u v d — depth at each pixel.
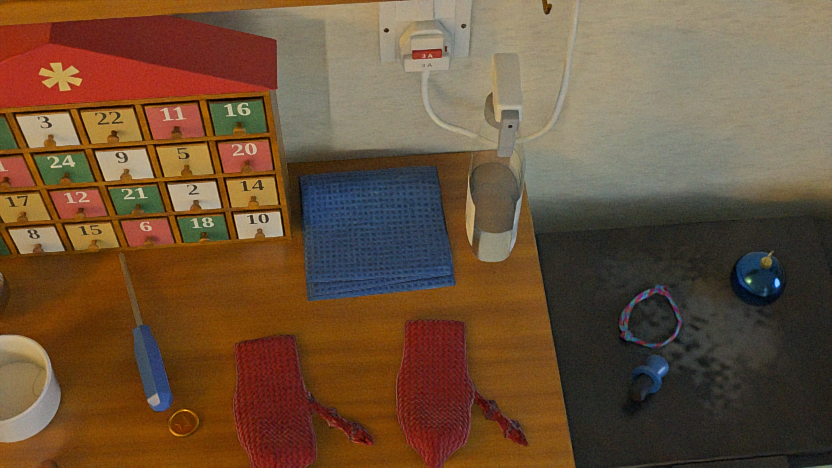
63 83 0.923
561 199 1.309
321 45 1.060
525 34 1.072
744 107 1.195
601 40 1.089
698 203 1.341
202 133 0.993
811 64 1.145
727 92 1.172
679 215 1.359
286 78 1.094
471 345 1.077
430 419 1.012
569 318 1.191
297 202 1.171
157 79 0.930
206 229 1.117
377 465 1.006
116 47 0.909
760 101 1.189
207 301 1.102
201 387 1.049
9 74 0.908
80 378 1.052
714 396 1.140
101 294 1.105
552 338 1.084
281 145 1.072
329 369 1.061
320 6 1.018
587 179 1.280
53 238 1.106
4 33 0.915
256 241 1.143
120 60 0.907
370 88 1.117
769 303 1.172
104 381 1.051
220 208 1.090
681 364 1.160
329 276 1.111
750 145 1.253
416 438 1.001
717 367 1.159
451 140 1.198
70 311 1.094
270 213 1.104
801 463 1.118
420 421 1.009
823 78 1.166
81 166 1.016
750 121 1.216
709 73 1.144
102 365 1.061
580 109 1.174
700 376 1.152
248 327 1.086
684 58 1.121
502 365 1.065
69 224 1.091
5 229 1.087
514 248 1.141
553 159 1.243
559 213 1.333
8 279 1.114
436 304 1.103
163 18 0.948
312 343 1.077
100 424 1.026
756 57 1.129
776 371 1.156
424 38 1.022
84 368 1.059
